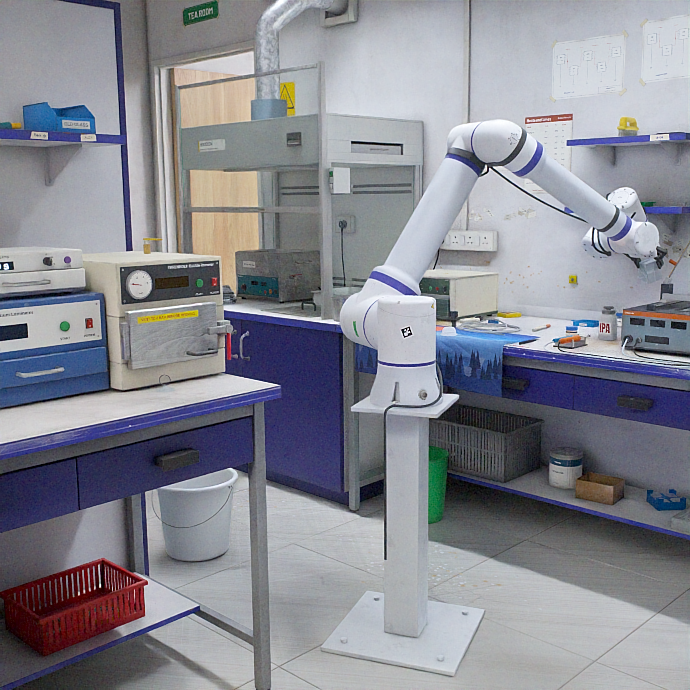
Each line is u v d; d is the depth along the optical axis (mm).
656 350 2652
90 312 1974
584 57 3246
